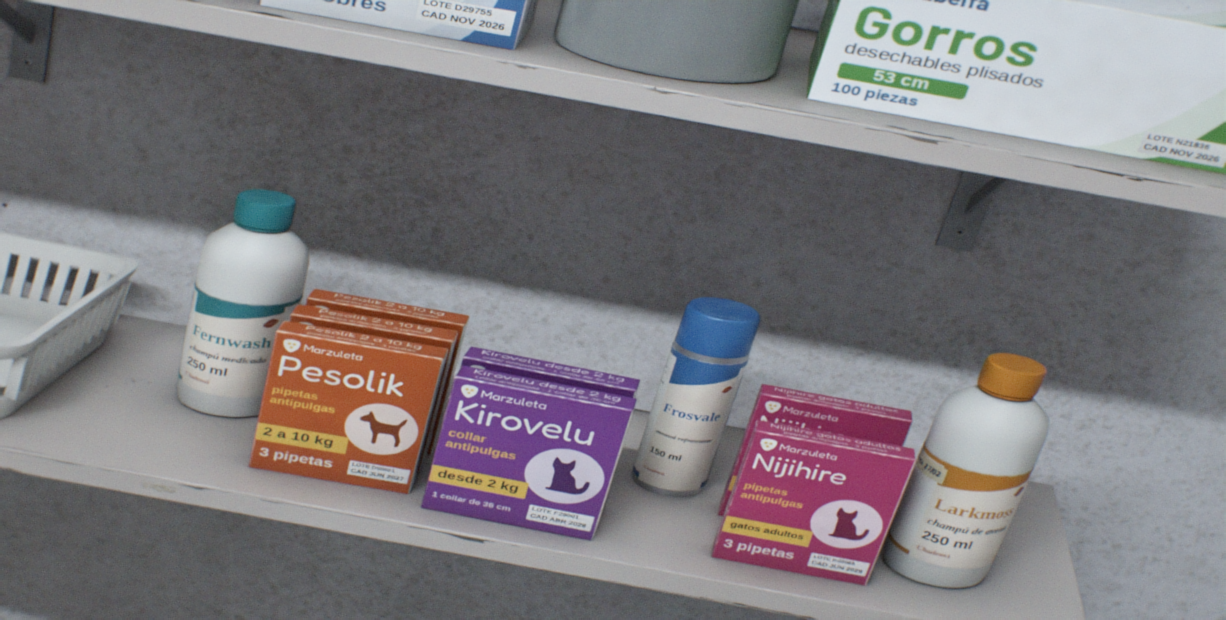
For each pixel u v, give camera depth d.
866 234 1.251
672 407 1.173
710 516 1.182
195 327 1.178
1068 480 1.319
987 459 1.097
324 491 1.126
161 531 1.411
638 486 1.205
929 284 1.263
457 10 0.989
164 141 1.270
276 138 1.261
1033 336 1.273
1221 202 0.972
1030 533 1.238
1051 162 0.971
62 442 1.129
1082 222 1.233
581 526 1.119
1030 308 1.264
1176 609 1.357
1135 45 0.975
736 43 0.992
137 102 1.259
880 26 0.982
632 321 1.296
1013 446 1.094
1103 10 0.968
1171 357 1.270
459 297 1.301
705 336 1.148
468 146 1.251
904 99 0.999
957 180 1.229
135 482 1.112
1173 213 1.225
